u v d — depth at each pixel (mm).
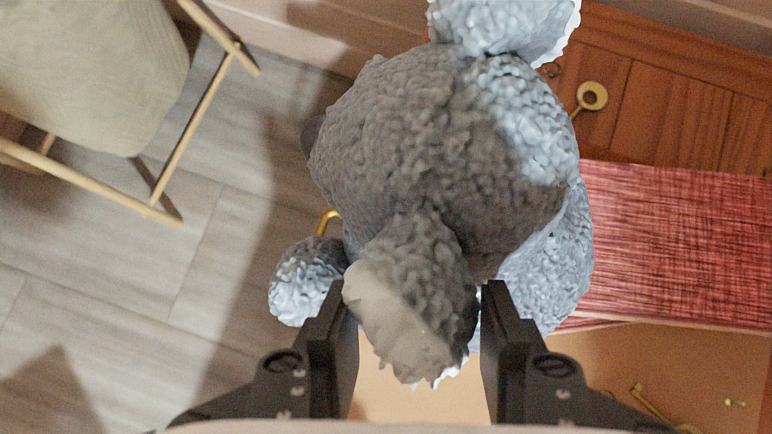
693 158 519
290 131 1049
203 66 1079
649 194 409
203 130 1048
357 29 876
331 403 122
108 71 669
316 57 1035
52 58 570
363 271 139
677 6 584
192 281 982
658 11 601
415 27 809
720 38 608
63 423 926
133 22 675
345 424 80
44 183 1021
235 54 998
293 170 1032
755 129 526
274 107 1060
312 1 841
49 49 560
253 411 95
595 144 521
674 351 477
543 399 95
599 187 410
